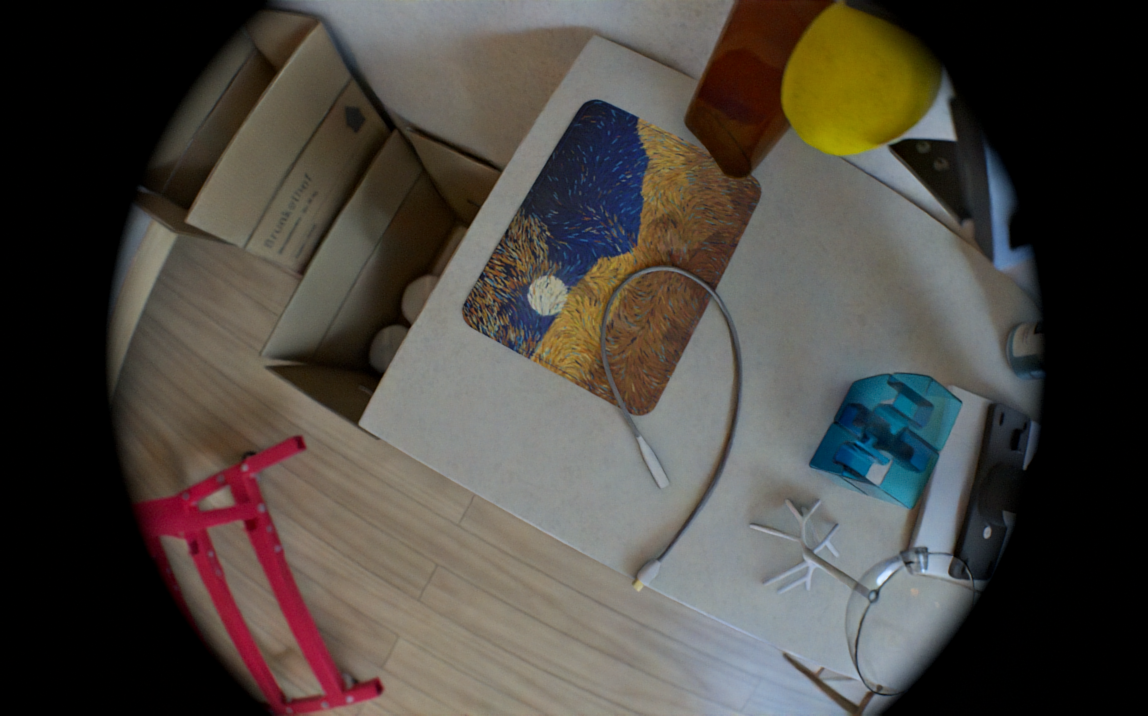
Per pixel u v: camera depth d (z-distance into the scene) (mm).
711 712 1223
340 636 1244
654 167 398
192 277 1360
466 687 1231
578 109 405
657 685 1233
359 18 592
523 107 646
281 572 1143
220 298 1352
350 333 1111
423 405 376
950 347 383
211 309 1349
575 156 399
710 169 398
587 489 370
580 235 391
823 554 364
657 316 384
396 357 381
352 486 1293
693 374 380
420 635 1247
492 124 745
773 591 361
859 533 366
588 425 375
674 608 1259
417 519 1284
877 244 393
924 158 180
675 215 393
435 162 981
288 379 847
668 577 362
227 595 1152
